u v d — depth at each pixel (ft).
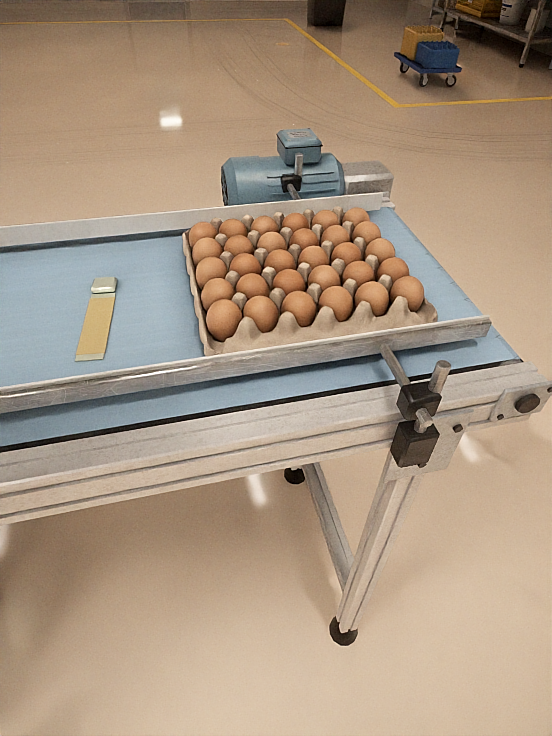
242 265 2.013
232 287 1.924
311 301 1.856
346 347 1.741
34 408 1.658
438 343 1.854
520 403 1.802
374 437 1.787
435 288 2.228
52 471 1.494
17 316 2.004
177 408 1.675
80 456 1.553
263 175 2.688
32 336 1.919
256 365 1.692
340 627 3.597
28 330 1.944
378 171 2.907
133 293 2.138
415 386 1.574
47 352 1.856
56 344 1.889
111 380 1.578
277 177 2.715
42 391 1.538
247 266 2.014
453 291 2.215
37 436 1.575
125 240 2.453
